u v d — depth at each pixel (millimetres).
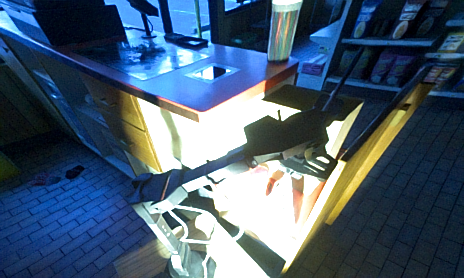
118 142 1309
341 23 2416
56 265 1358
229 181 867
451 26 2282
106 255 1388
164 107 716
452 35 2104
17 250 1445
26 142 2205
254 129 308
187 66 888
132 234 1489
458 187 1635
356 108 609
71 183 1879
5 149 2131
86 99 1491
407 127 2206
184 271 630
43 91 1731
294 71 871
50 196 1779
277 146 296
